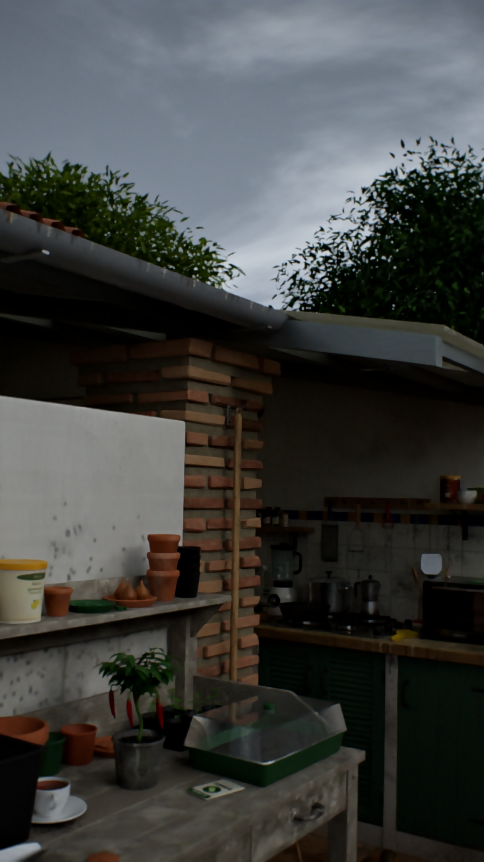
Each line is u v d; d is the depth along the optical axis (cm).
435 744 346.6
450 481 398.2
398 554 423.3
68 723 204.8
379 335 241.1
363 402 441.6
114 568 225.8
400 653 354.7
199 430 262.1
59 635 203.1
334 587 415.3
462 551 404.8
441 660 344.5
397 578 422.7
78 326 483.5
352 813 208.9
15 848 141.3
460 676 342.8
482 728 336.0
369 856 348.8
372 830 359.8
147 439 238.5
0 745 159.3
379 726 361.3
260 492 474.0
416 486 421.5
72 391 565.1
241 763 185.6
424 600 370.2
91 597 212.6
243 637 277.6
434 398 411.6
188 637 239.9
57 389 573.6
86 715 210.0
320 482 452.7
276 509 457.5
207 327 276.7
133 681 183.2
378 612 409.6
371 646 362.5
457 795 339.6
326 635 375.7
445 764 343.5
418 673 353.1
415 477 422.1
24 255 178.3
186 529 253.2
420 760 349.7
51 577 206.8
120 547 228.0
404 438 427.0
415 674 353.9
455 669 344.2
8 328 561.0
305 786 185.6
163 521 243.6
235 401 276.1
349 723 370.6
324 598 415.3
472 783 336.6
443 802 342.7
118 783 181.4
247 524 280.5
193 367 254.2
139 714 184.3
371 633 379.4
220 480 268.1
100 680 220.2
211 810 168.7
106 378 274.8
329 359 367.1
